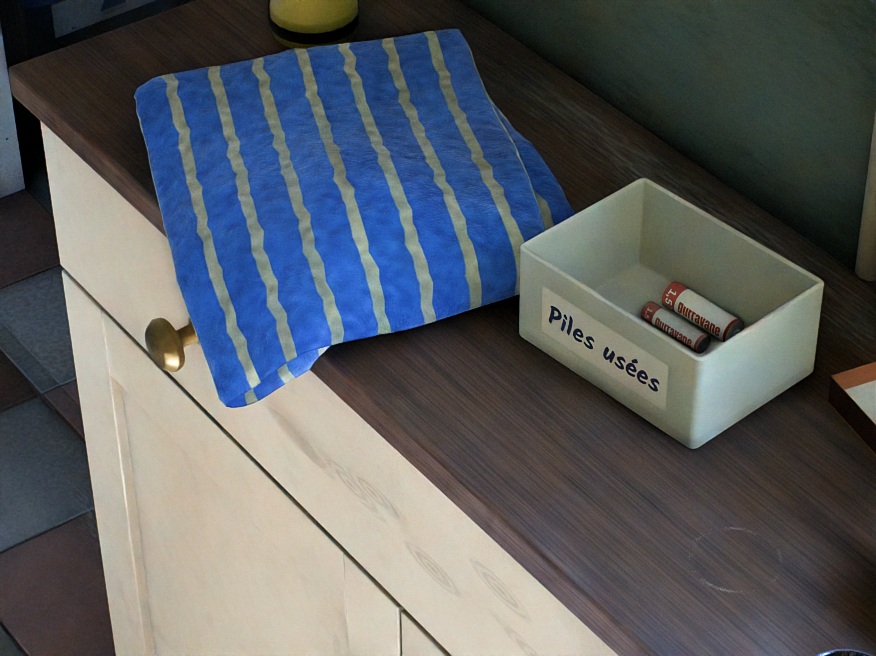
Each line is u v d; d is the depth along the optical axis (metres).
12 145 2.796
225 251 1.239
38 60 1.451
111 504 1.644
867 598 1.069
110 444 1.595
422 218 1.233
